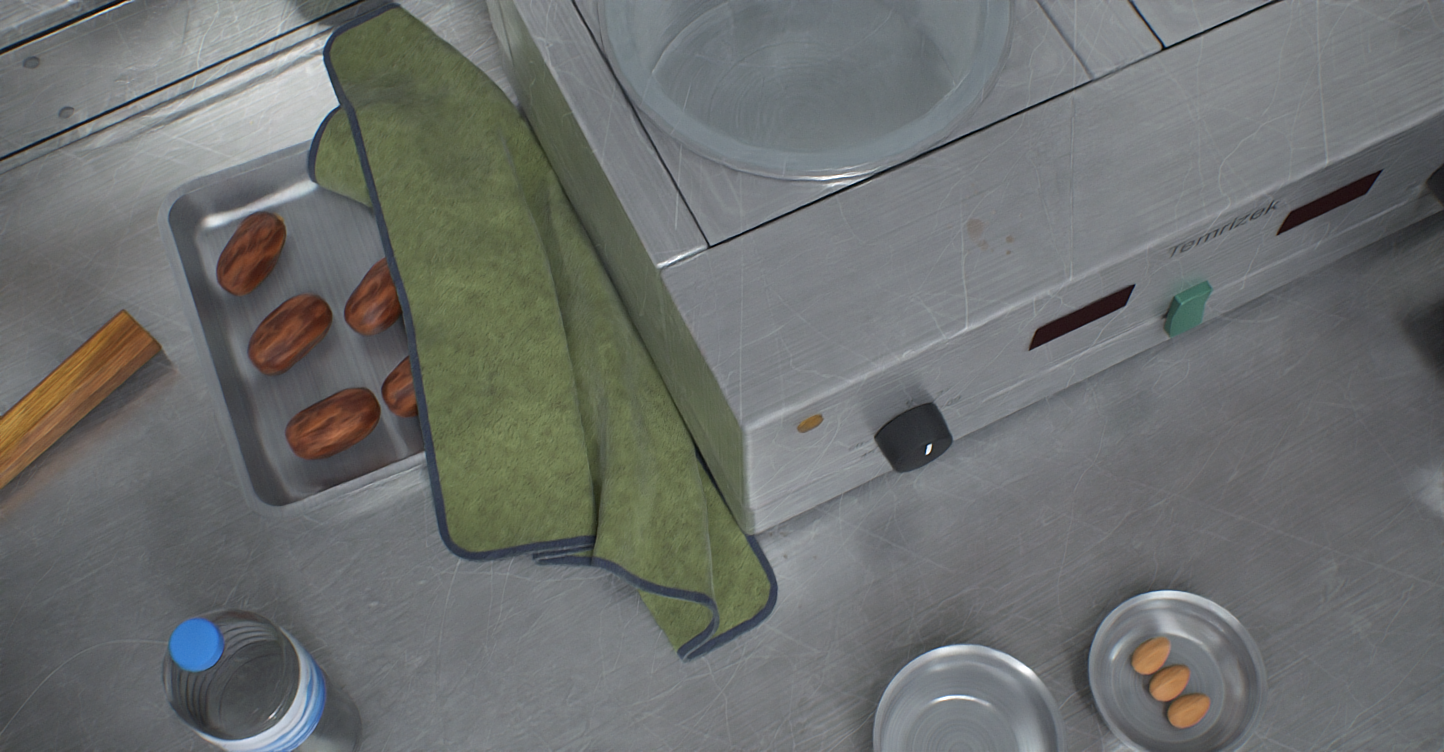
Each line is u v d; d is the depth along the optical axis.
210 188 0.825
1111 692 0.723
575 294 0.797
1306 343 0.797
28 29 0.784
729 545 0.756
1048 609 0.742
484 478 0.761
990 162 0.672
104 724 0.730
